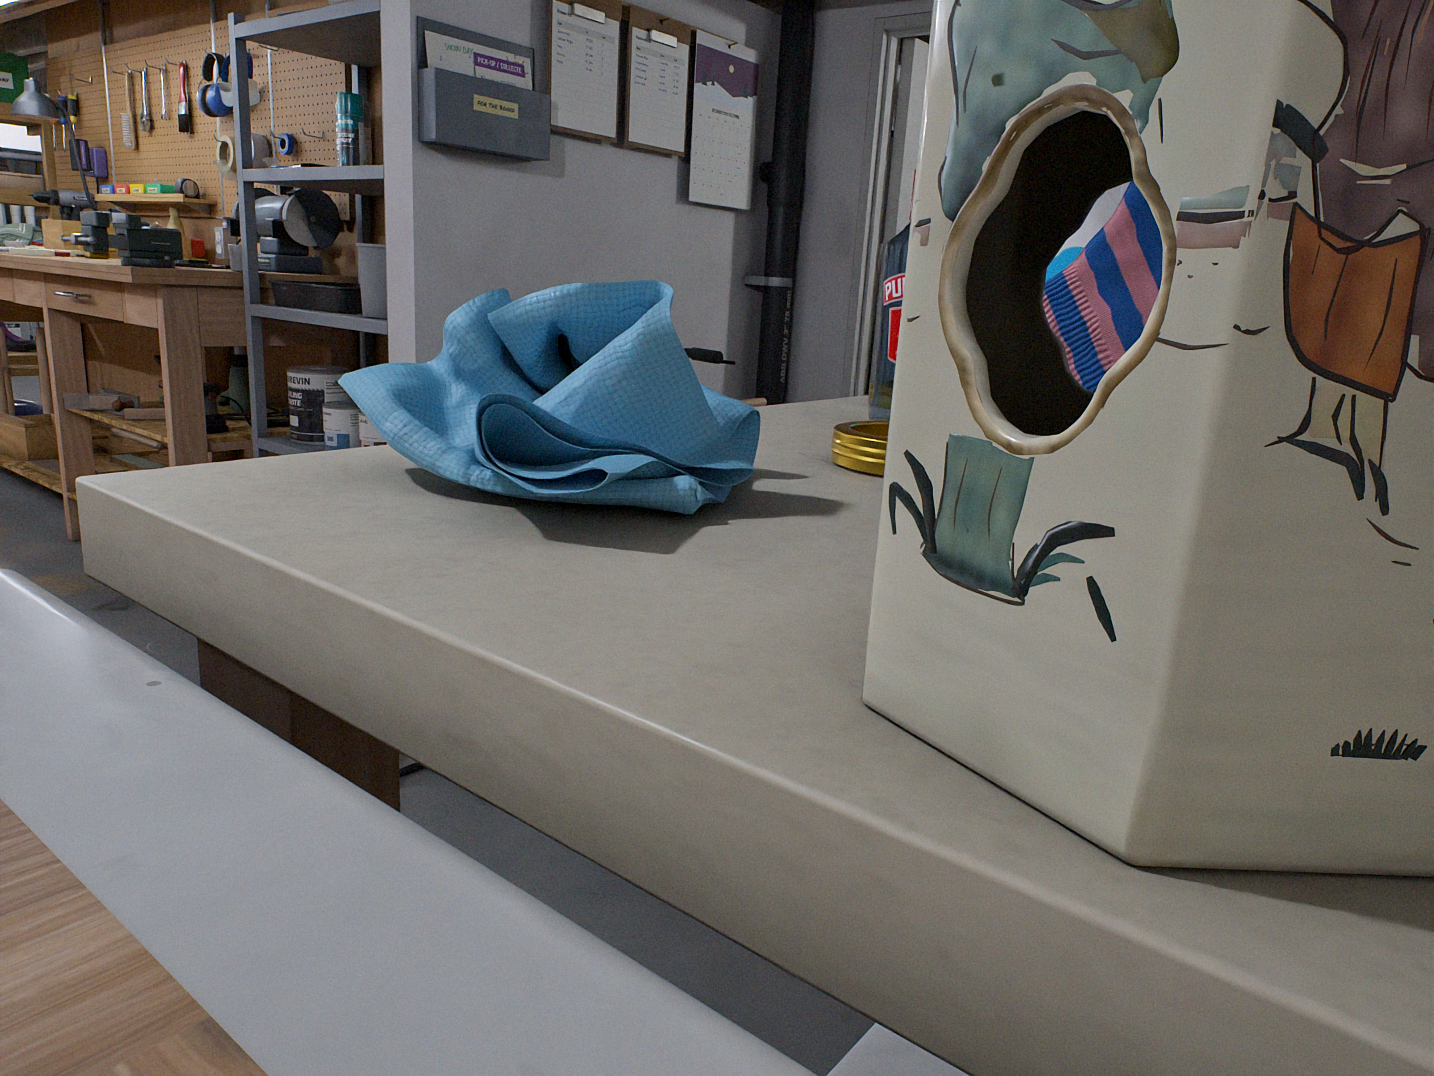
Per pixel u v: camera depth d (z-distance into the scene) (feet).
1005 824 0.534
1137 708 0.487
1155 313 0.461
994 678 0.565
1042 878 0.486
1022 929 0.486
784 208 9.558
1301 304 0.428
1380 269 0.426
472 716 0.747
